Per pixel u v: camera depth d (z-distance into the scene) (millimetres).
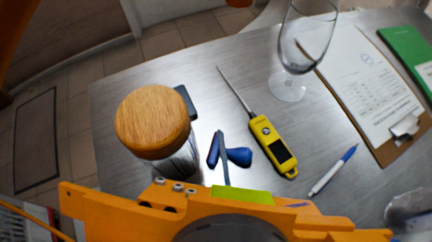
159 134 217
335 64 441
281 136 377
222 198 90
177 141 228
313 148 365
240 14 1794
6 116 1447
